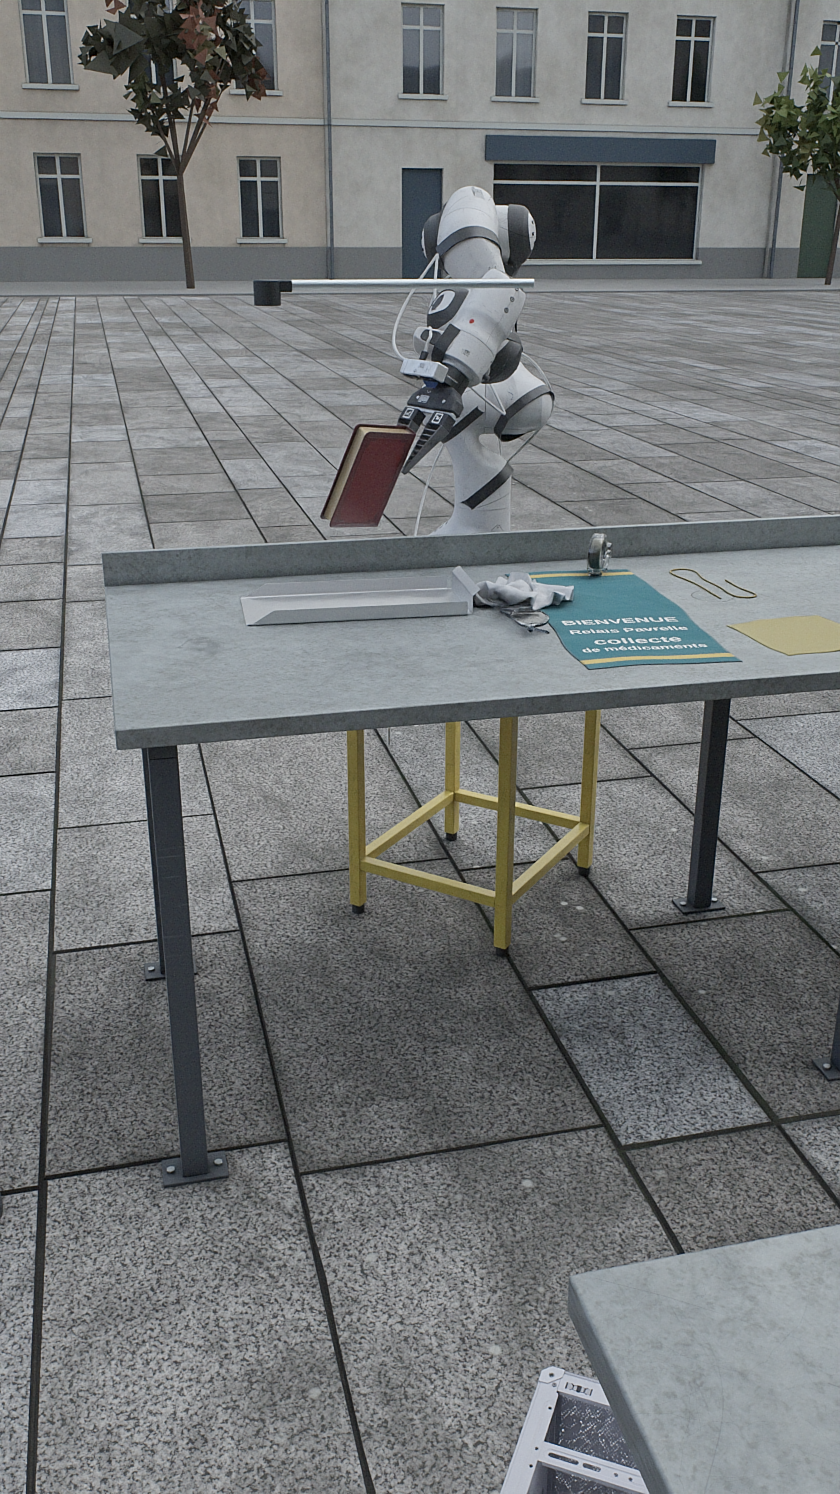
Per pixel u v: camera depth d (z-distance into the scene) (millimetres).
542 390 2460
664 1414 713
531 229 2471
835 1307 784
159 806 1786
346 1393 1665
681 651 1981
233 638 2034
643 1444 701
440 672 1886
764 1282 802
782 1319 775
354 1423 1624
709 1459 687
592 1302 787
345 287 1696
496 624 2112
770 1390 728
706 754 2699
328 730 1740
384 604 2214
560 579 2377
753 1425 707
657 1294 793
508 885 2584
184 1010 1913
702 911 2823
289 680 1849
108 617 2138
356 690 1811
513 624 2113
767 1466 684
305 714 1725
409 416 2151
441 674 1877
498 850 2561
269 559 2377
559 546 2505
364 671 1888
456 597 2258
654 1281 803
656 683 1846
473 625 2106
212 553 2347
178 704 1755
